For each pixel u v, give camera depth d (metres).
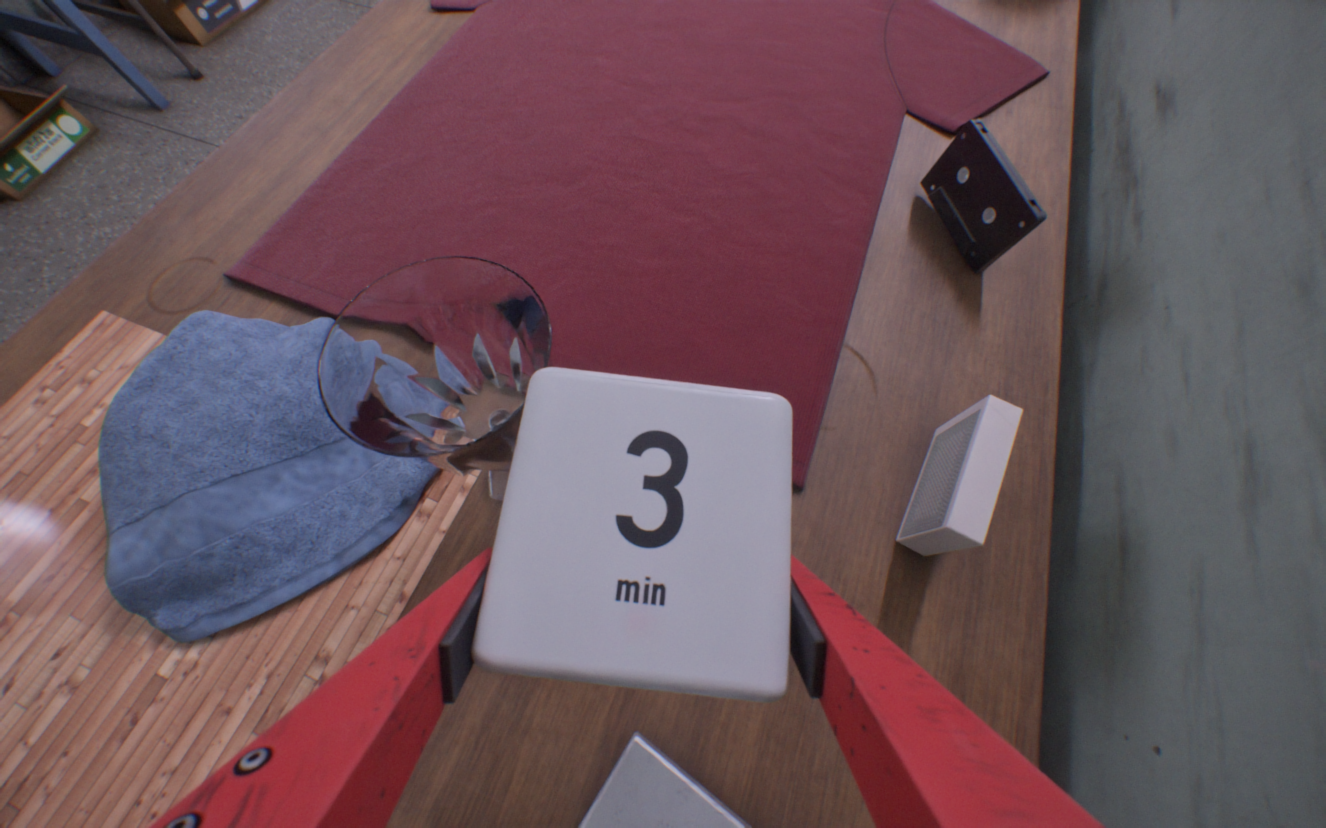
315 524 0.297
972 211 0.374
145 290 0.384
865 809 0.246
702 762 0.255
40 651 0.277
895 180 0.431
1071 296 0.407
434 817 0.246
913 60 0.495
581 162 0.435
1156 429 0.282
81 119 1.600
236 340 0.305
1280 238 0.250
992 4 0.545
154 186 1.535
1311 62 0.266
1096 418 0.331
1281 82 0.280
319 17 1.918
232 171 0.439
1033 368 0.352
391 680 0.068
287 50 1.828
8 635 0.281
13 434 0.333
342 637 0.280
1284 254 0.245
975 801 0.052
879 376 0.349
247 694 0.268
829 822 0.244
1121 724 0.242
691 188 0.421
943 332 0.365
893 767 0.059
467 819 0.245
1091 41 0.532
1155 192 0.351
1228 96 0.315
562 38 0.513
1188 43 0.372
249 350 0.306
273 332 0.333
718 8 0.535
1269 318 0.241
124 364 0.355
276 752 0.056
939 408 0.339
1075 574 0.302
